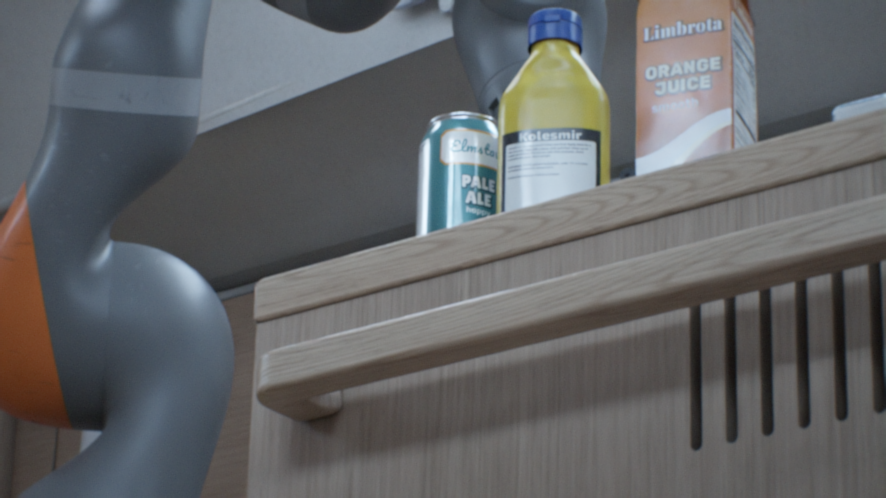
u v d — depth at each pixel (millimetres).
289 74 3071
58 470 2283
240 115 3117
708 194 1634
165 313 2320
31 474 3542
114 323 2305
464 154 1880
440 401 1717
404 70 3013
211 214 3331
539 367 1675
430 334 1656
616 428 1622
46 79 3306
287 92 3072
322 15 2254
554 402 1659
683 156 1748
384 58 2984
